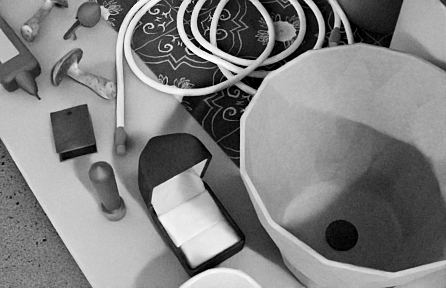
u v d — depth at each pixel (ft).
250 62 1.663
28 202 4.801
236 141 1.542
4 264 4.487
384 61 1.184
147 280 1.333
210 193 1.398
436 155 1.222
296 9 1.798
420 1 1.178
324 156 1.364
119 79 1.641
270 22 1.757
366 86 1.239
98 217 1.423
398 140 1.291
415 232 1.277
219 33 1.759
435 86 1.159
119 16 1.806
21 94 1.640
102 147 1.537
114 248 1.378
